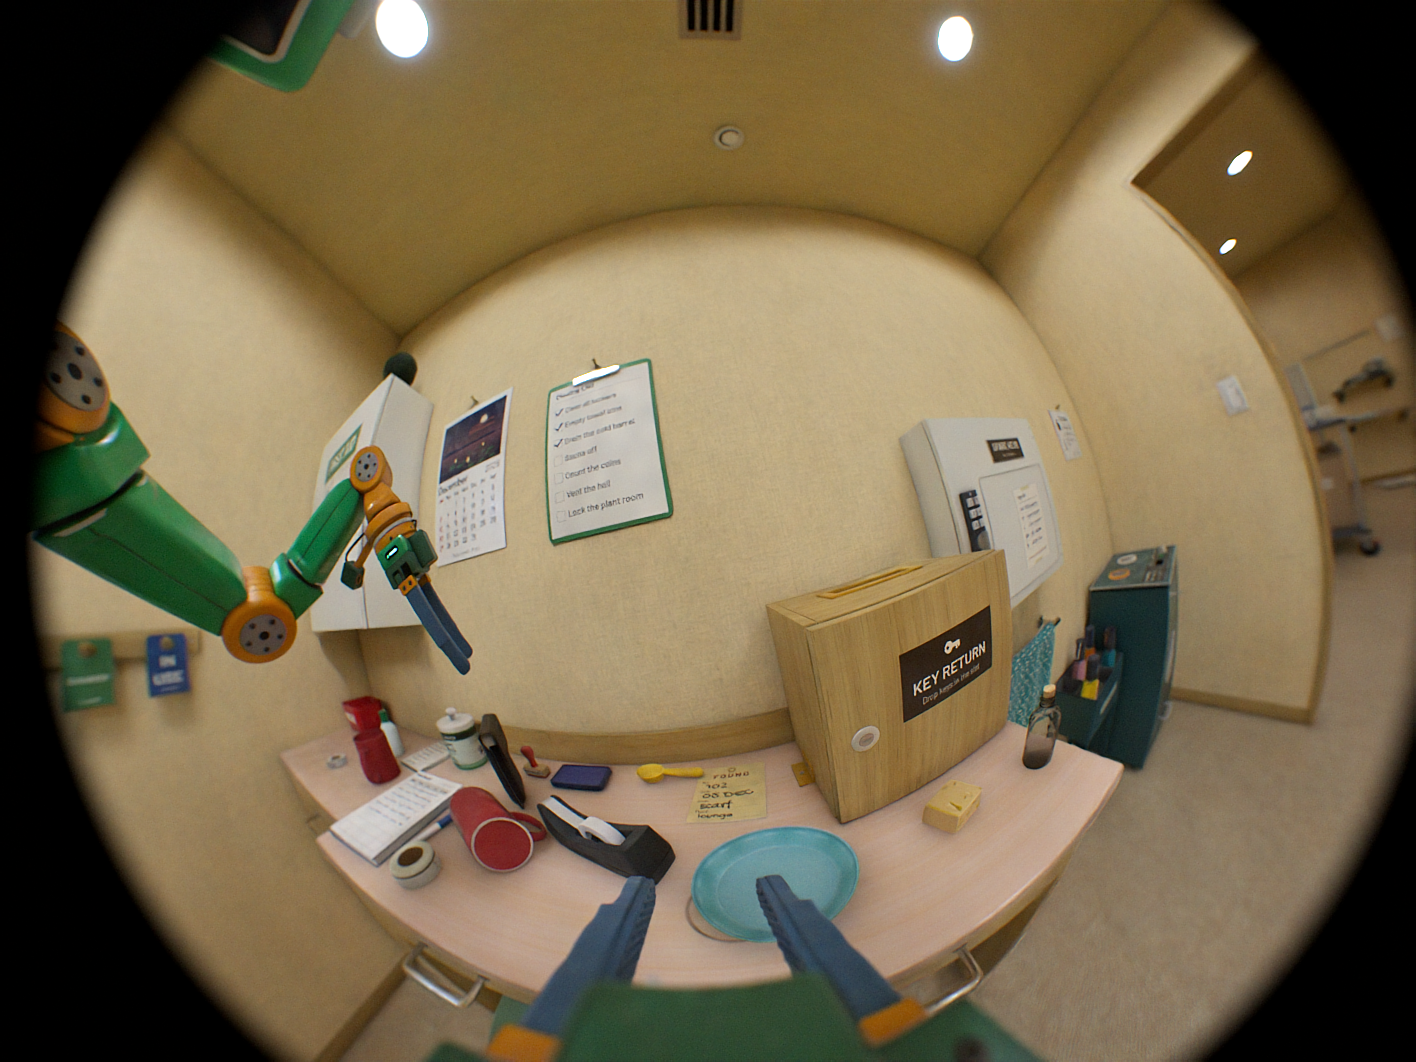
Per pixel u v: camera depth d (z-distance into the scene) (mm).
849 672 220
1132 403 337
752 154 444
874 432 532
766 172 531
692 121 283
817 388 540
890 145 325
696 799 292
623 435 499
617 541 475
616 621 454
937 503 458
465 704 388
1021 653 406
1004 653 228
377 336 387
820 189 608
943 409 559
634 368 523
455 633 221
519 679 419
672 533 482
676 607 464
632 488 485
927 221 673
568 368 524
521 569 455
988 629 231
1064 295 446
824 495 506
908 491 518
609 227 643
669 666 448
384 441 313
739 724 422
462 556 443
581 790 297
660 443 501
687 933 68
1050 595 507
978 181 336
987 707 216
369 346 362
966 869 66
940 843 108
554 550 465
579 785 298
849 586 382
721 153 431
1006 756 166
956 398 570
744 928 72
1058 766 97
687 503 491
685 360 535
